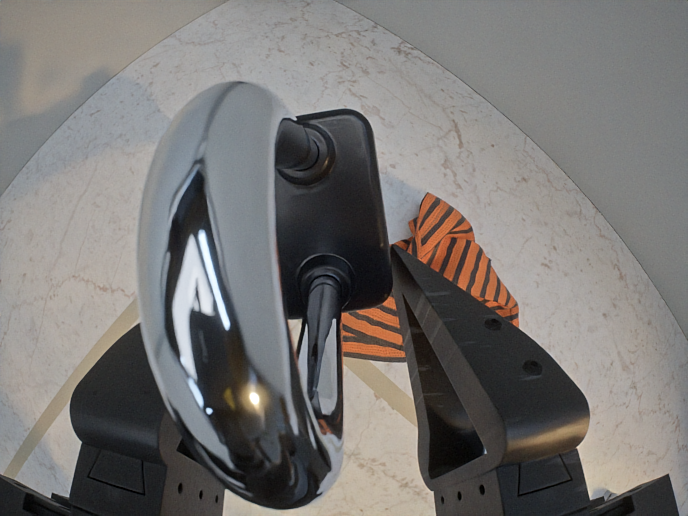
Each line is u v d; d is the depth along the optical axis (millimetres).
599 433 279
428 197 279
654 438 282
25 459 205
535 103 312
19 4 141
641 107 211
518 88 314
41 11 170
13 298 247
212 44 347
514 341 63
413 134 337
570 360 296
